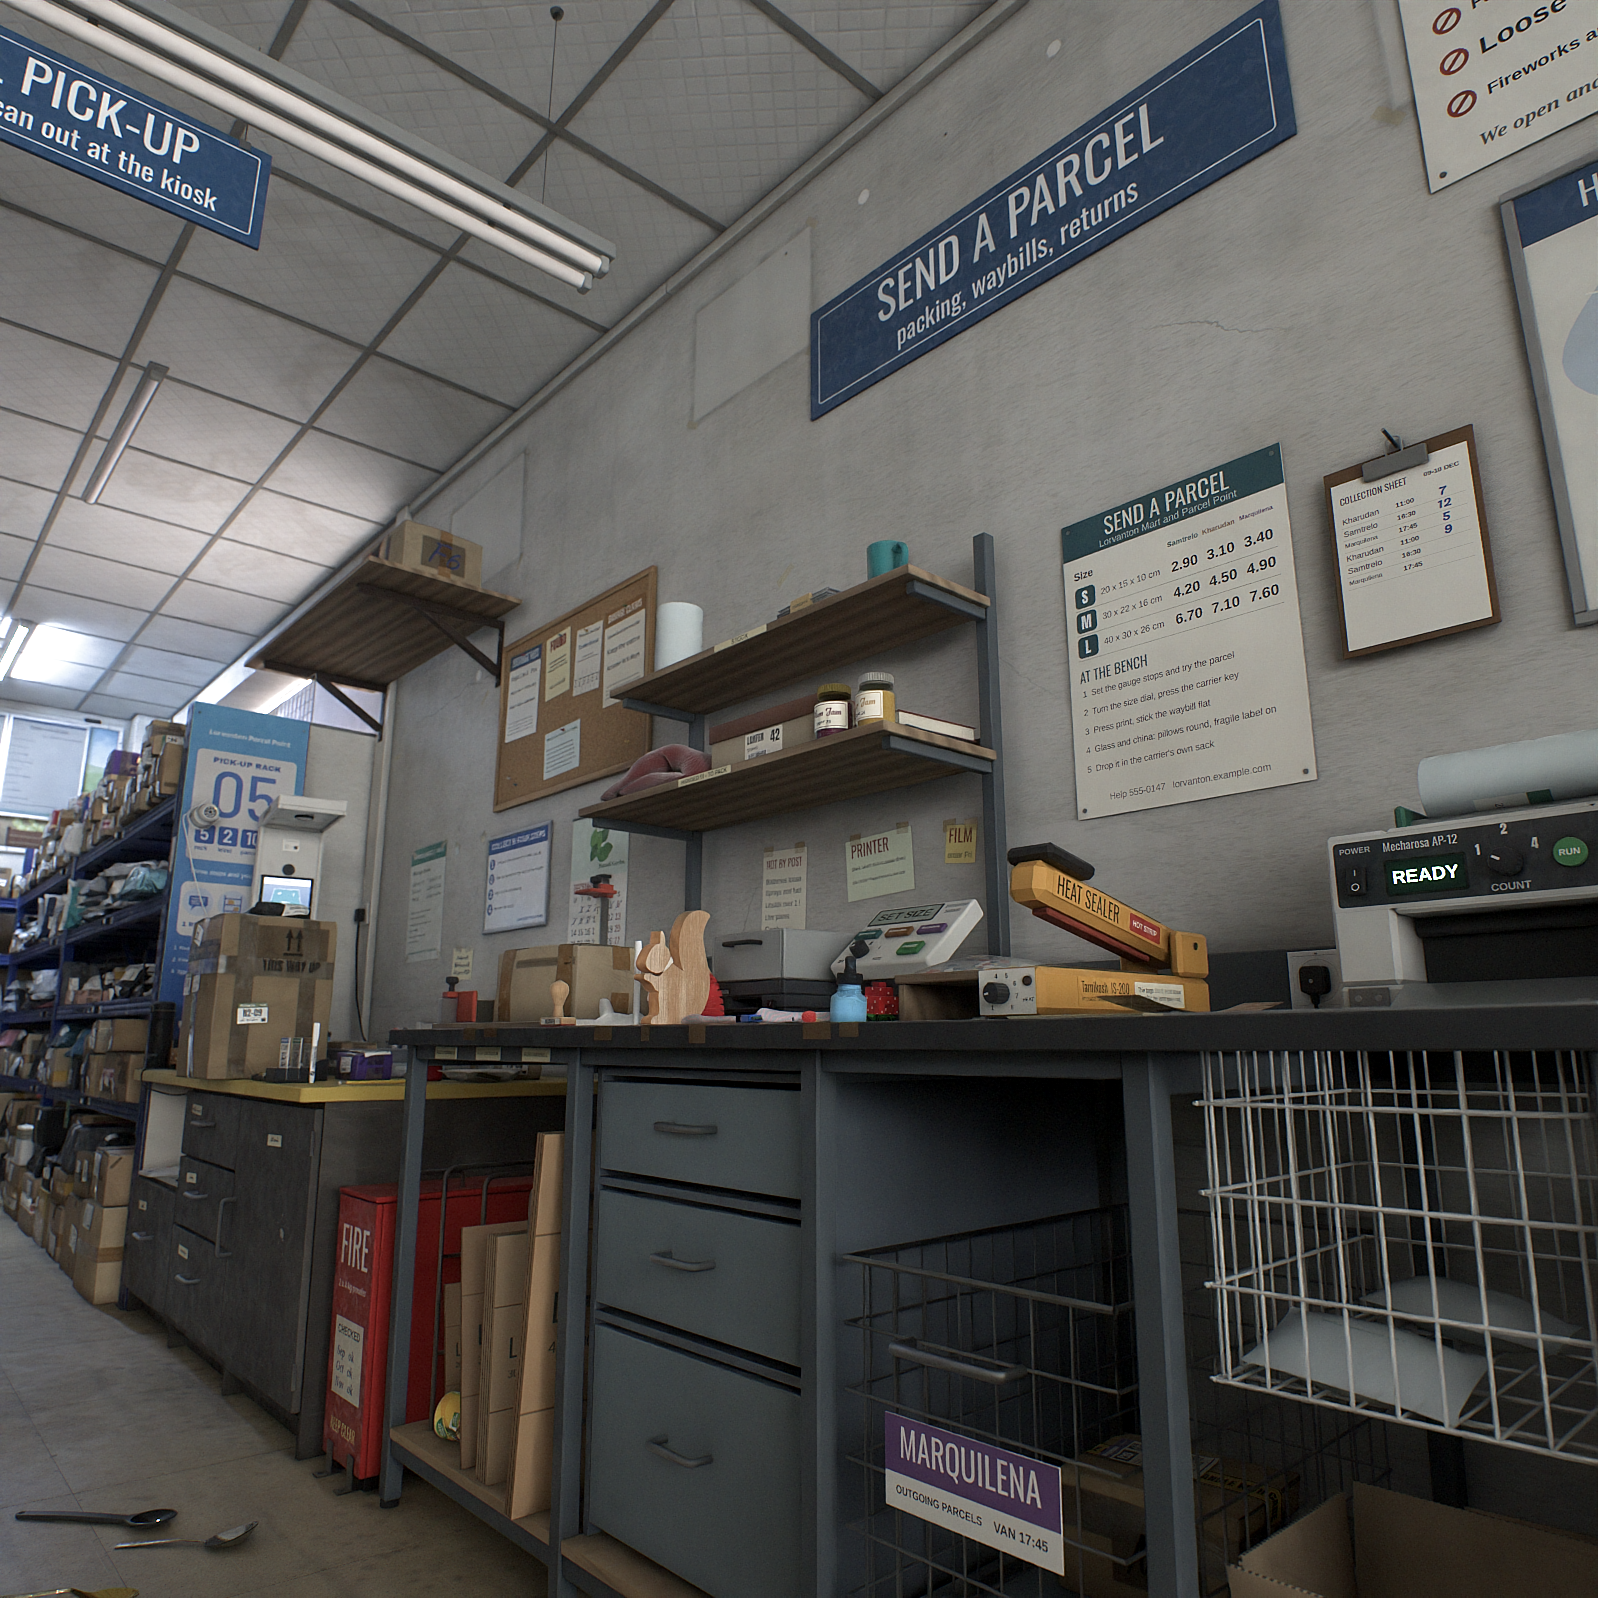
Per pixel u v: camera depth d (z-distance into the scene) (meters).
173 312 3.395
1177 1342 0.928
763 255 2.940
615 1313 1.581
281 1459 2.173
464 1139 2.511
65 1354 2.866
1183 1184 1.687
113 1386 2.609
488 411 3.958
